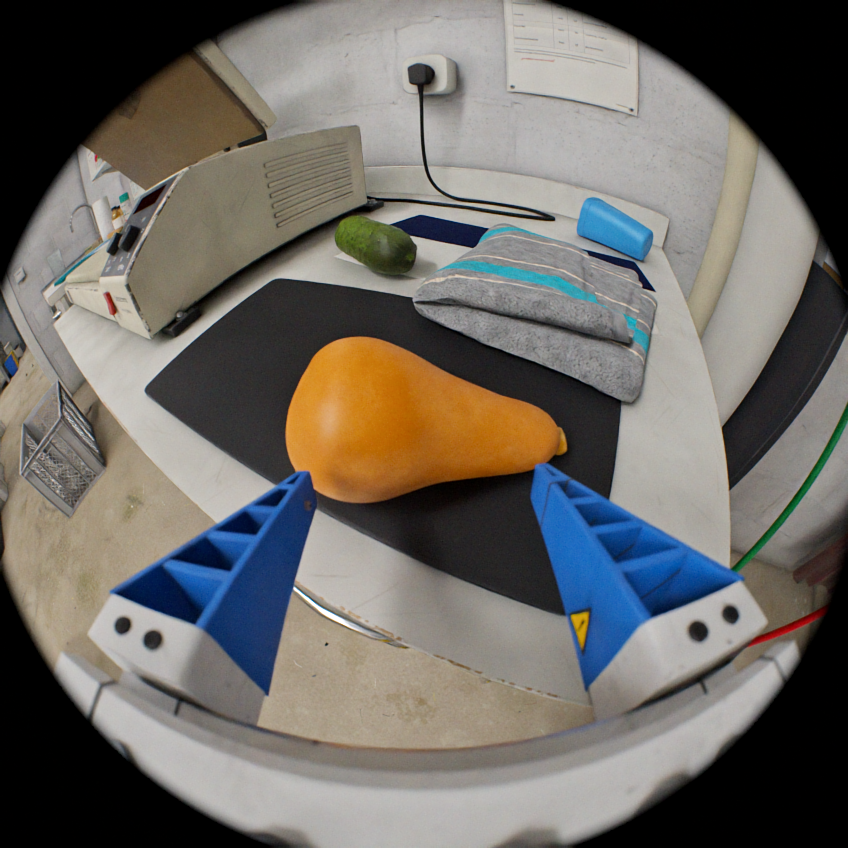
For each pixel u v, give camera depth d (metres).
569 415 0.180
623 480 0.156
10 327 2.307
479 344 0.221
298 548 0.085
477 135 0.428
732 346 0.270
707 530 0.131
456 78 0.343
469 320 0.216
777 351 0.245
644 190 0.367
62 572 0.762
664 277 0.327
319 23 0.261
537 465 0.098
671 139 0.266
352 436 0.104
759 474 0.576
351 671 0.723
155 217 0.194
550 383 0.196
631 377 0.176
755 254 0.188
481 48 0.276
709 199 0.302
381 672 0.723
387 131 0.476
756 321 0.225
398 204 0.499
